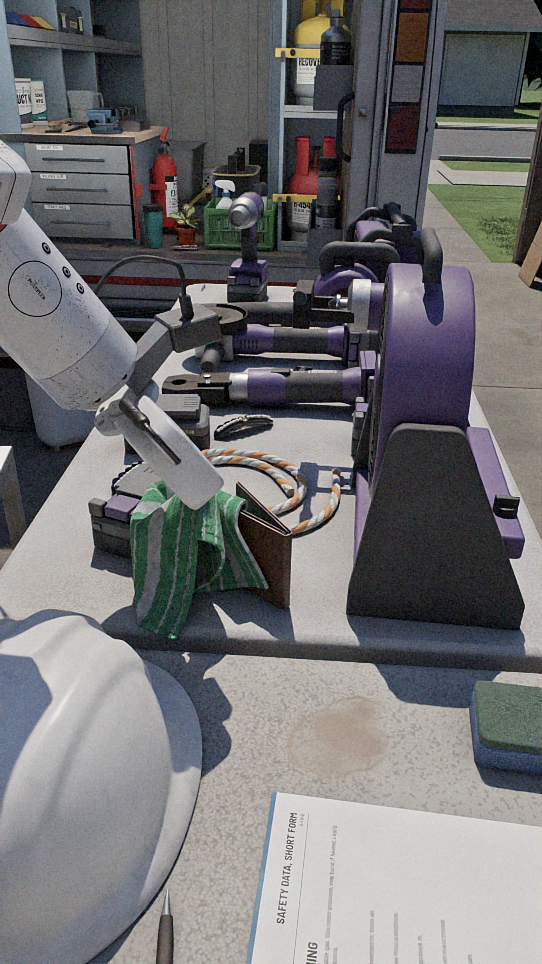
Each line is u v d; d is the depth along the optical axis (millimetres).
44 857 404
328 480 948
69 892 419
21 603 719
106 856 434
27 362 524
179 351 579
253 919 456
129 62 4820
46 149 2964
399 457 618
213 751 568
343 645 683
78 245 3127
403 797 535
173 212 3081
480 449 815
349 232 1691
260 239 3098
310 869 485
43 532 829
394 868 487
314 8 2850
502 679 642
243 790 538
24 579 753
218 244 3090
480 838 507
